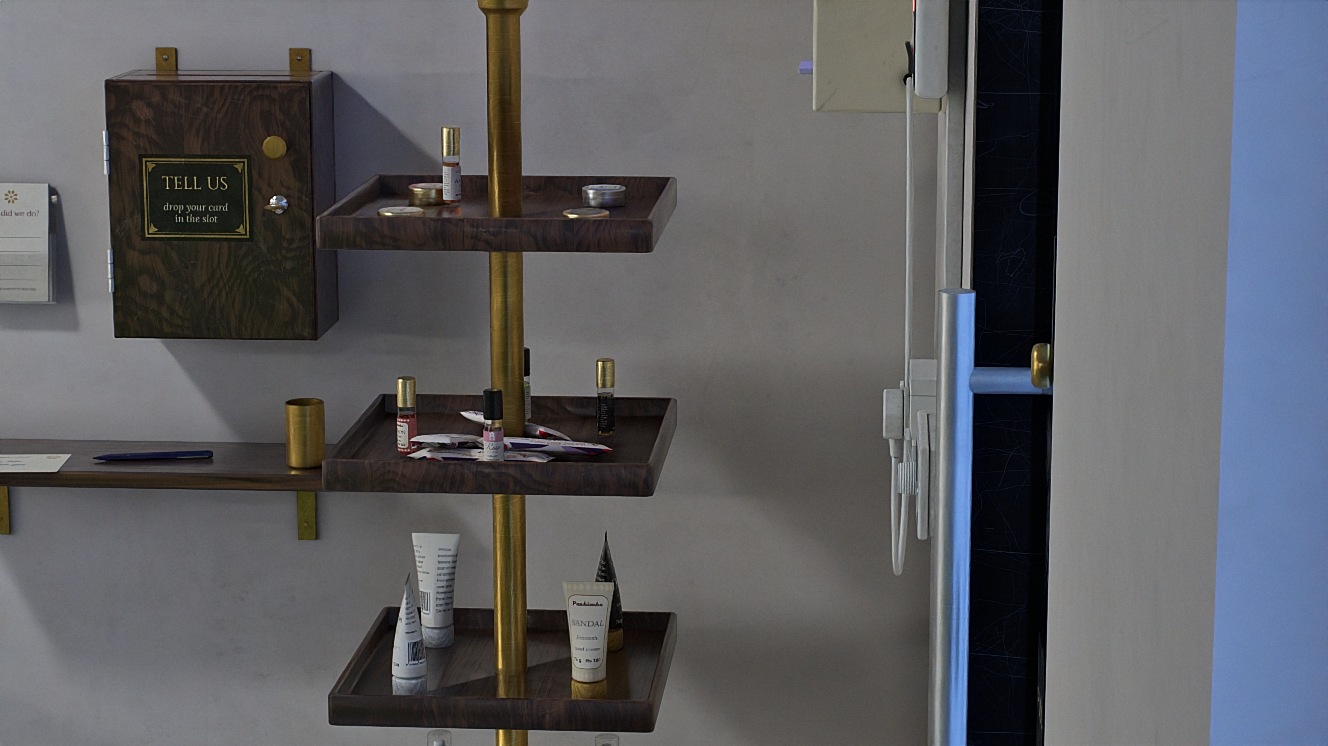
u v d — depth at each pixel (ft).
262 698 11.656
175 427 11.465
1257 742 1.723
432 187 10.261
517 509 10.148
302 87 10.689
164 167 10.787
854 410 11.237
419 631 9.958
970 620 6.709
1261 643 1.712
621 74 11.055
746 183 11.098
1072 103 3.078
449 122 11.142
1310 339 1.674
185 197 10.802
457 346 11.311
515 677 10.232
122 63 11.198
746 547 11.377
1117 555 2.415
